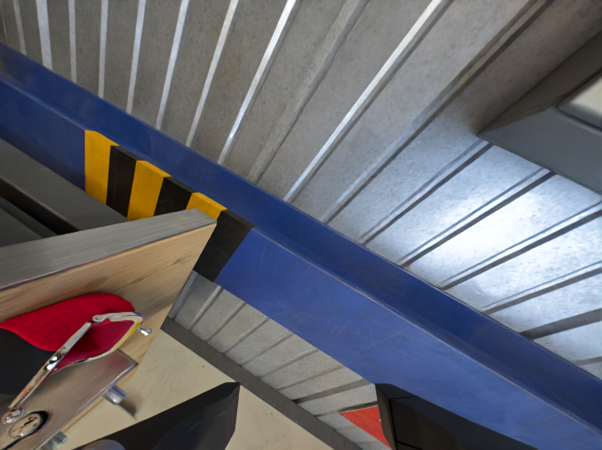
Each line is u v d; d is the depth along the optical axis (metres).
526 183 0.268
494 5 0.214
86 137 0.291
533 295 0.319
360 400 0.591
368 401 0.580
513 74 0.229
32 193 0.199
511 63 0.227
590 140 0.156
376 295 0.378
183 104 0.387
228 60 0.327
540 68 0.221
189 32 0.329
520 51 0.221
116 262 0.140
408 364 0.262
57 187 0.219
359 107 0.296
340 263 0.402
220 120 0.375
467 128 0.262
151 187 0.288
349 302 0.252
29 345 0.098
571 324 0.321
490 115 0.250
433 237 0.333
